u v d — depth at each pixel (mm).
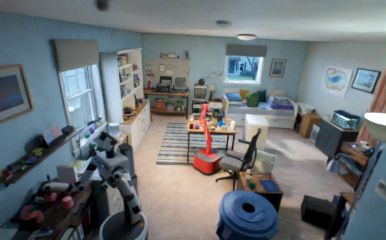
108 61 3286
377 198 1340
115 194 2675
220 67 6193
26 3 1112
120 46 4222
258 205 2032
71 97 2776
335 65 4784
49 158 2232
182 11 1114
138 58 4803
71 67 2515
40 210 1859
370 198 1392
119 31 4129
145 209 2848
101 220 2552
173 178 3513
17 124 1801
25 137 1895
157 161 3969
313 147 4845
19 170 1674
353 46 4269
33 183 2018
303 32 2305
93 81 3282
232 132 3680
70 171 2109
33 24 1929
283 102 5890
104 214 2514
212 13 1133
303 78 6145
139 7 1048
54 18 2104
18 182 1839
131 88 4263
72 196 2038
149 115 5330
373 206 1366
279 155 4418
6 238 1344
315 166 4079
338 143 4094
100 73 3367
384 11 820
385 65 3538
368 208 1403
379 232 1316
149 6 999
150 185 3318
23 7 1299
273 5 813
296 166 4046
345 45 4496
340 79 4569
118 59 3550
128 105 4404
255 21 1426
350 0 663
